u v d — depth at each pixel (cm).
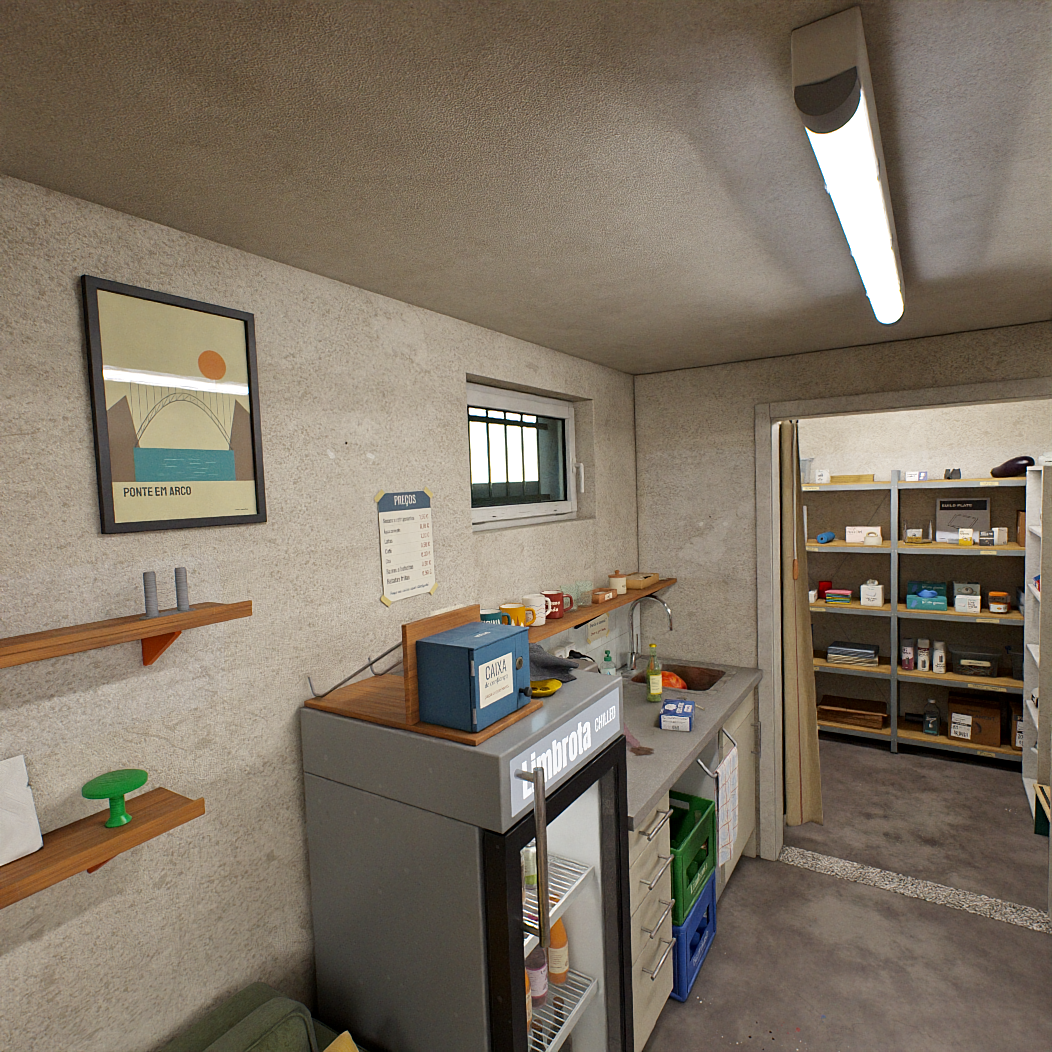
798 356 275.6
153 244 122.1
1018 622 366.8
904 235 143.0
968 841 306.5
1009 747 380.6
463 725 126.7
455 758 123.2
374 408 170.5
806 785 315.6
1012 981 221.9
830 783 369.2
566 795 137.9
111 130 91.4
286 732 147.8
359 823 139.4
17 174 102.6
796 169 110.4
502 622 205.5
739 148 102.7
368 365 168.6
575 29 74.5
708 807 245.7
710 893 244.7
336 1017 148.8
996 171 113.8
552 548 250.3
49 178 104.3
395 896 135.1
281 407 146.2
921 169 112.1
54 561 108.7
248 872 139.8
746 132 98.0
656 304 191.4
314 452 154.1
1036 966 228.2
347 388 162.6
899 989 220.2
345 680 144.5
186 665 127.9
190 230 126.5
